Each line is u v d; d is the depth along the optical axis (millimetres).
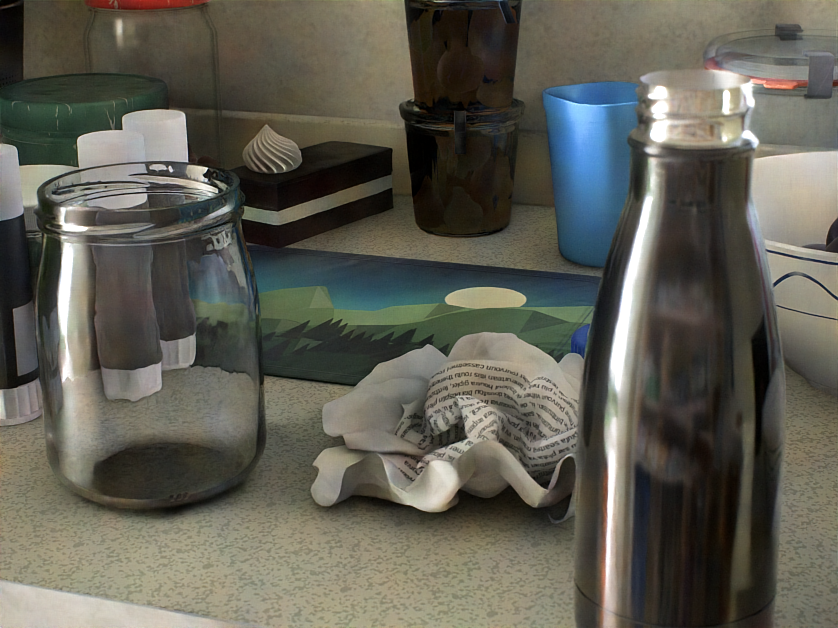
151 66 1153
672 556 479
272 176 979
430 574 580
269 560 592
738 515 477
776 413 479
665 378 465
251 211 979
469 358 684
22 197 739
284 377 769
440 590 568
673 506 474
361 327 834
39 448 694
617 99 952
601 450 483
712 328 461
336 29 1095
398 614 552
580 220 918
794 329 698
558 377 650
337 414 670
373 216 1048
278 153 979
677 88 482
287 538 609
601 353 479
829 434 696
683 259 460
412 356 742
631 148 469
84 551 601
